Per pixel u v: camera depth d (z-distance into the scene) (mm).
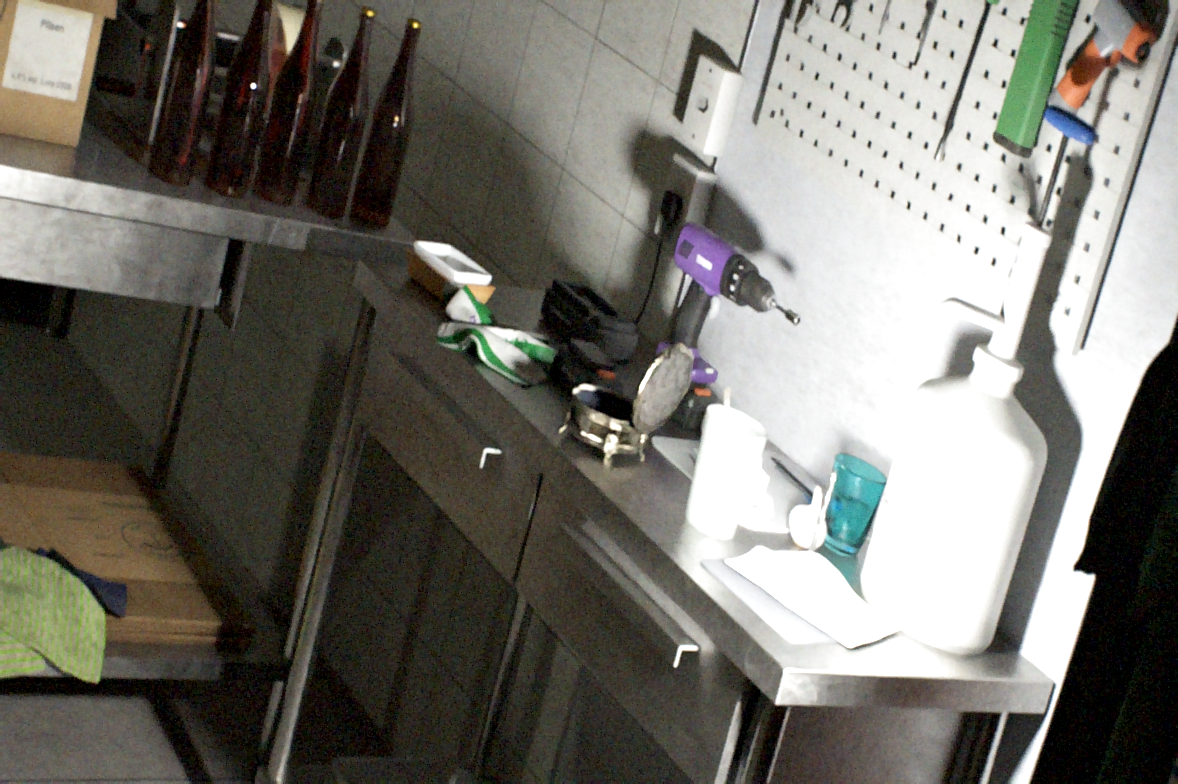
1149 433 2432
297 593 4007
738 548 3074
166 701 4213
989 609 3046
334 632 4563
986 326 3006
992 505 2991
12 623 3668
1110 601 2482
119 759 3969
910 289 3376
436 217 4379
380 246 3822
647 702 2972
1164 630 2413
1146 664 2417
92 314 5518
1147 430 2430
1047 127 3149
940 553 3005
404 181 4476
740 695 2833
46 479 4192
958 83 3286
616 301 3924
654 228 3856
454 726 4215
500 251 4205
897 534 3040
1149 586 2381
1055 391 3146
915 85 3354
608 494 3060
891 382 3394
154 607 3907
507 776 4076
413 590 4352
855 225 3476
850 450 3452
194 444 5073
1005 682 3033
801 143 3538
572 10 4081
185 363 4413
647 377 3107
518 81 4197
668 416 3207
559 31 4107
